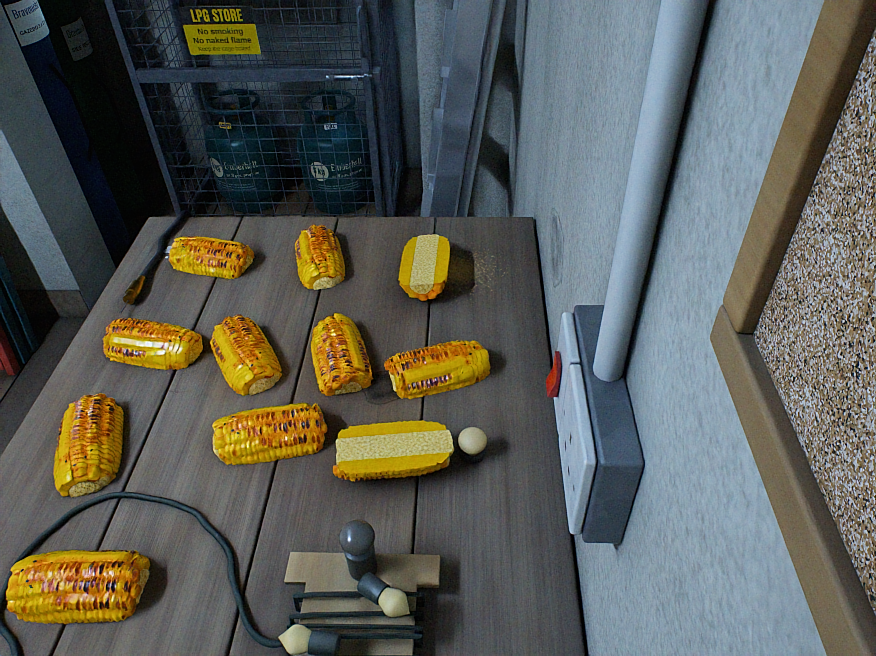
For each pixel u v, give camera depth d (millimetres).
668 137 334
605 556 520
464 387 810
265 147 2510
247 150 2474
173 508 697
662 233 373
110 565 618
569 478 467
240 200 2607
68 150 2181
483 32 1213
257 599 625
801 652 216
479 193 1874
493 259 992
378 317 905
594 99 577
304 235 997
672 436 353
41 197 1963
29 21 1936
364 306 922
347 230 1054
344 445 707
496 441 750
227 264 964
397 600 562
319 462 735
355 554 577
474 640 593
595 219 569
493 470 722
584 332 487
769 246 207
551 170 872
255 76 2145
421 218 1074
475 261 989
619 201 479
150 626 609
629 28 453
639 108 425
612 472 410
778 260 209
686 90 321
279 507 695
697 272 316
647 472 401
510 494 700
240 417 745
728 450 277
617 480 415
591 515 443
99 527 683
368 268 983
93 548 666
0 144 1821
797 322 199
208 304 932
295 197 2744
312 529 676
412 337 875
